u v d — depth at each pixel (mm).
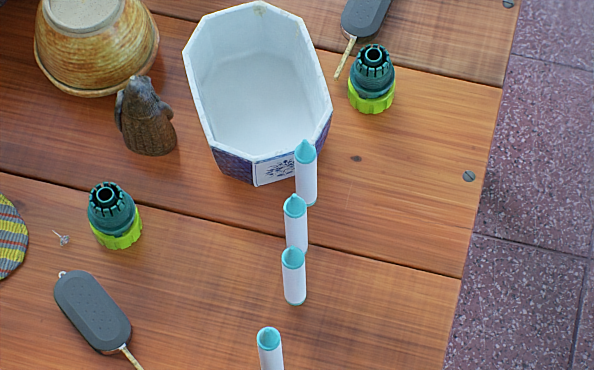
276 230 932
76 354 894
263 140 958
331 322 900
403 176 949
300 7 1015
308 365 887
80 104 981
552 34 1870
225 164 920
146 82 896
